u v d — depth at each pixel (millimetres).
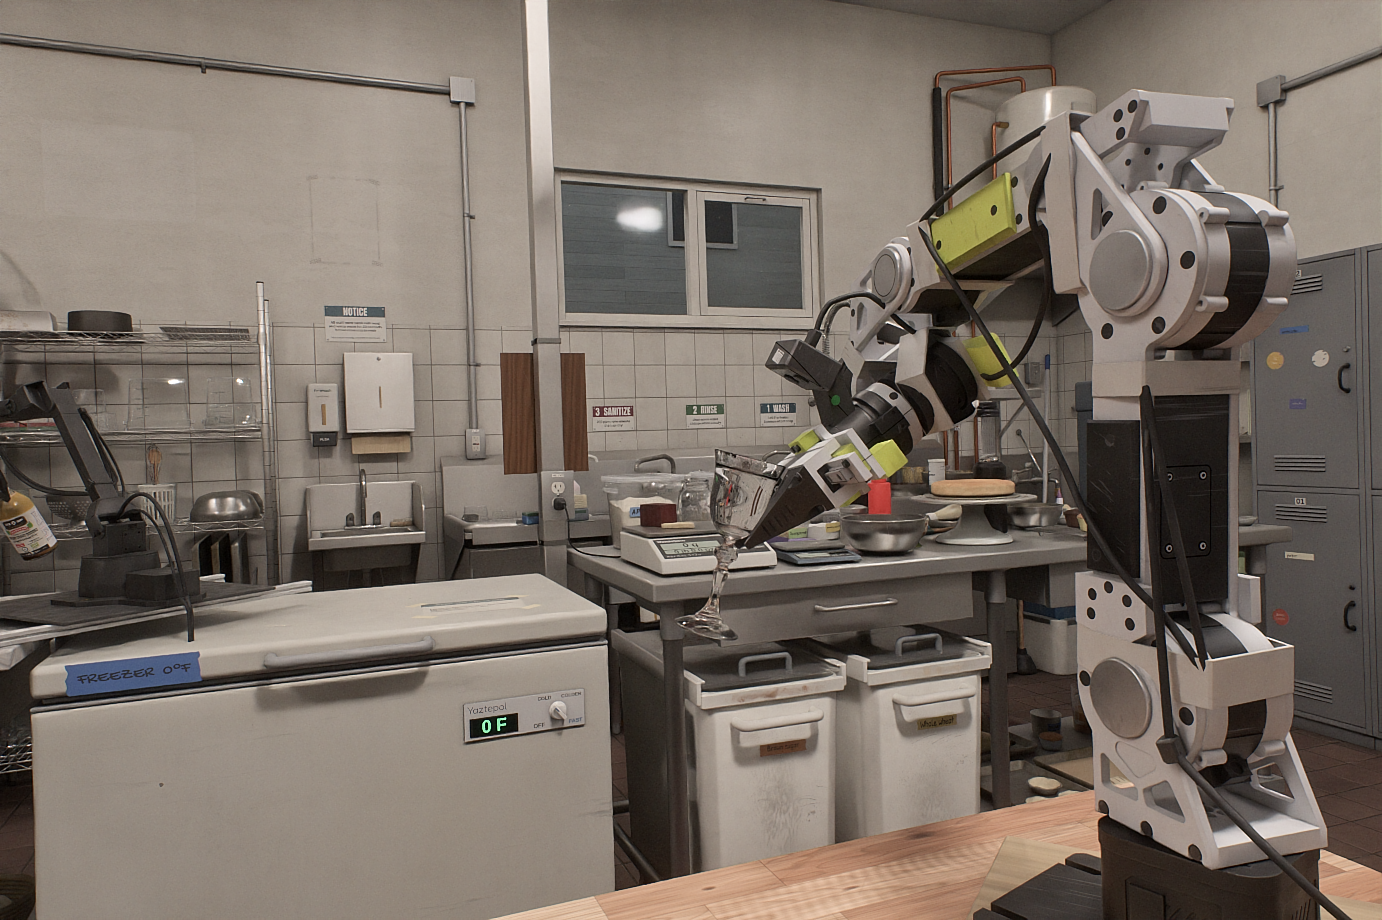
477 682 1746
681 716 1906
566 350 4286
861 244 4863
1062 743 2831
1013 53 5219
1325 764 3277
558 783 1803
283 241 3850
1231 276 465
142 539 1822
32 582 3539
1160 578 476
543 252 2399
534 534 3585
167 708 1560
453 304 4100
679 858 1906
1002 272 671
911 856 671
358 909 1671
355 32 3953
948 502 2248
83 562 1745
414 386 4040
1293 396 3620
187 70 3725
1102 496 516
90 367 3604
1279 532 2483
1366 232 3792
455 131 4103
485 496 4072
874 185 4891
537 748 1787
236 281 3787
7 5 3513
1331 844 2666
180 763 1567
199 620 1856
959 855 671
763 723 1890
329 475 3915
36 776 1496
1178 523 503
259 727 1611
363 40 3964
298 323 3871
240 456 3792
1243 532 2436
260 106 3820
